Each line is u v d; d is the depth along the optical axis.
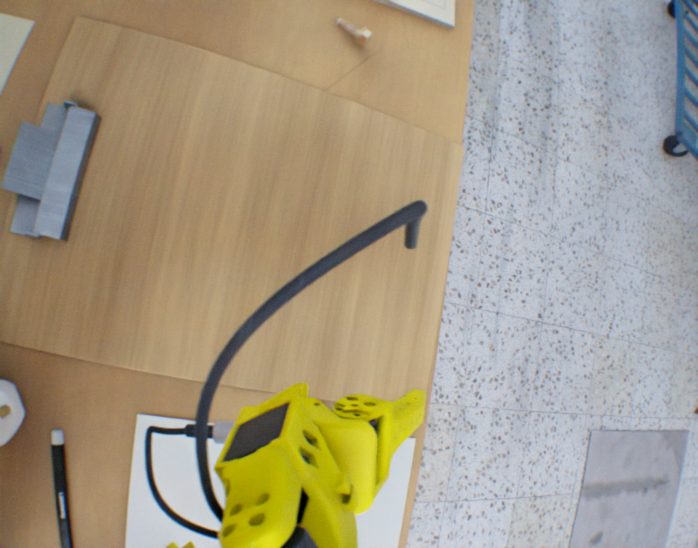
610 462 1.819
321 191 0.374
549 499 1.685
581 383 1.751
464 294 1.531
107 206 0.312
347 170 0.384
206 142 0.339
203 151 0.338
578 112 1.784
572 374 1.730
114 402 0.314
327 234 0.376
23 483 0.286
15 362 0.287
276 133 0.360
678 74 1.870
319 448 0.195
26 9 0.284
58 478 0.289
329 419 0.211
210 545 0.335
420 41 0.418
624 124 1.911
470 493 1.535
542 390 1.665
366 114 0.391
